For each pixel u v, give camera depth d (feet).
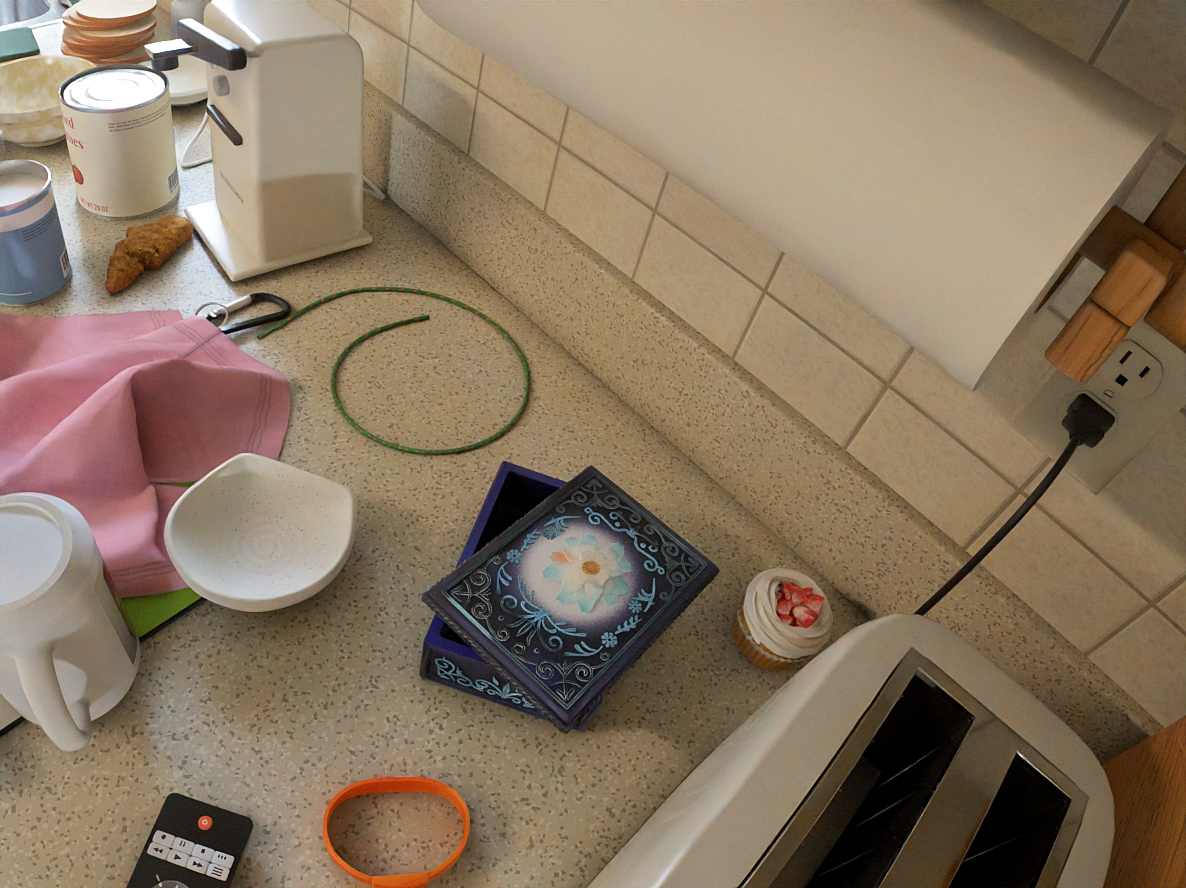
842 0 0.672
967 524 1.636
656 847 0.906
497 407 2.095
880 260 0.710
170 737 1.344
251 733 1.390
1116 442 1.312
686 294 1.947
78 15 2.642
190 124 2.727
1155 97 1.046
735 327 1.880
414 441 1.953
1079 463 1.381
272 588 1.537
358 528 1.748
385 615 1.621
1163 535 1.319
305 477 1.679
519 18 0.890
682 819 0.925
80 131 2.042
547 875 1.344
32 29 3.062
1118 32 1.043
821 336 1.715
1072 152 0.578
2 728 1.253
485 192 2.258
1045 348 1.359
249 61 1.775
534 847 1.373
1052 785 0.974
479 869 1.325
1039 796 0.998
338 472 1.837
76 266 2.099
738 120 0.744
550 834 1.396
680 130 0.809
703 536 1.957
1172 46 0.994
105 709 1.318
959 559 1.644
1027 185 0.594
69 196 2.305
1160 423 1.238
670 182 1.830
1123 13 1.024
